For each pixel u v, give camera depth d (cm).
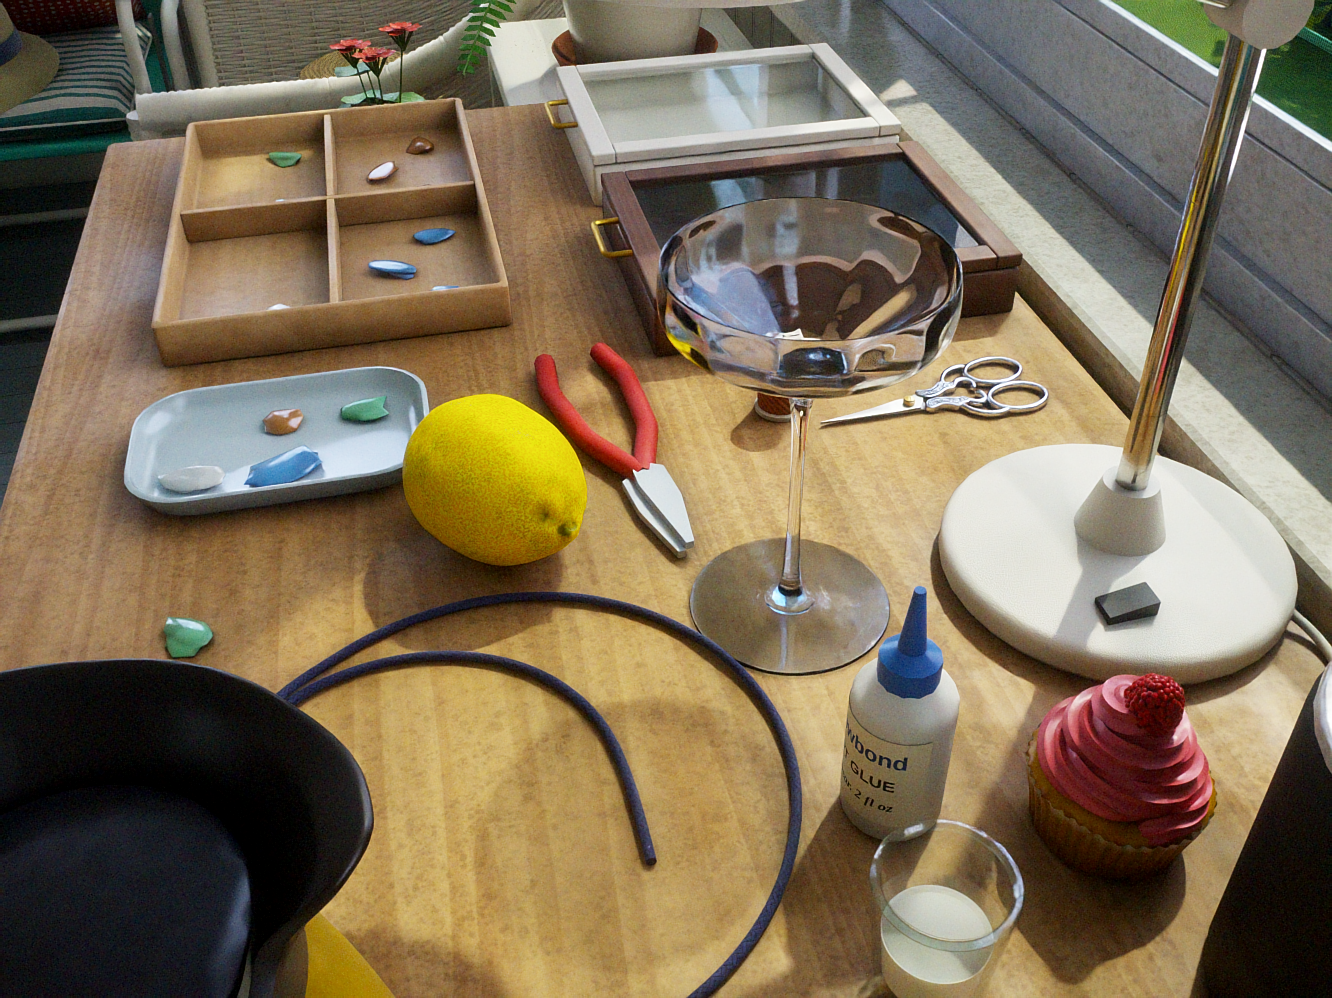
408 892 46.1
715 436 67.8
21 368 211.8
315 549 61.0
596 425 68.7
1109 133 86.6
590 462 66.1
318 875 22.7
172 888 23.4
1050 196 87.6
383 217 86.5
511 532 55.6
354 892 46.1
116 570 59.9
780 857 47.1
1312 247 68.6
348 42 129.3
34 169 264.8
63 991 21.8
